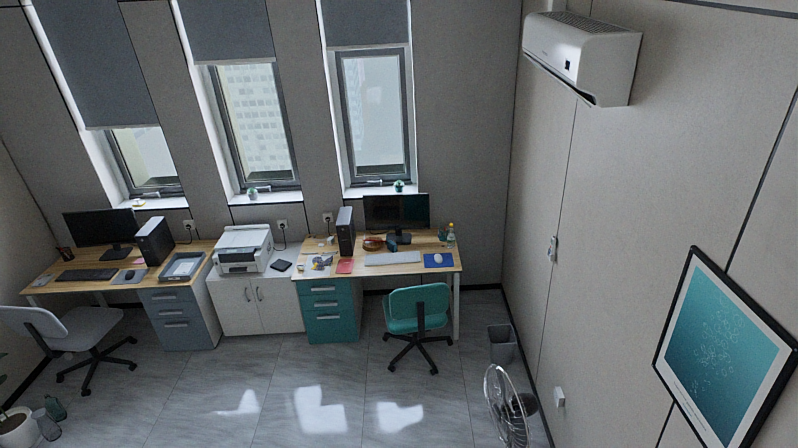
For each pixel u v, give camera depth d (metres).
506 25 3.087
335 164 3.590
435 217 3.865
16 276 3.487
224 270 3.545
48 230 3.815
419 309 3.051
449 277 4.112
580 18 1.935
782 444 1.045
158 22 3.030
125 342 3.800
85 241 3.662
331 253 3.621
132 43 3.094
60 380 3.534
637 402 1.723
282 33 3.081
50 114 3.334
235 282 3.536
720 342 1.219
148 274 3.494
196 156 3.528
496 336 3.551
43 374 3.635
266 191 3.910
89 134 3.530
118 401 3.366
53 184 3.625
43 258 3.748
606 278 1.937
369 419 3.125
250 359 3.660
